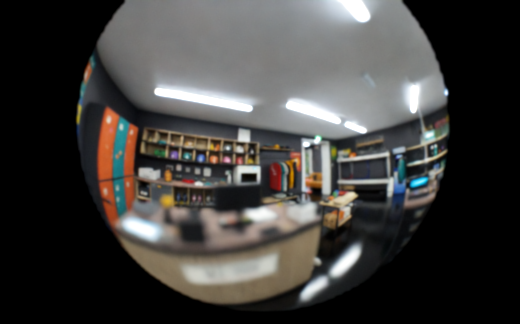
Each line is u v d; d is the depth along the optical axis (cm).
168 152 210.6
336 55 93.7
